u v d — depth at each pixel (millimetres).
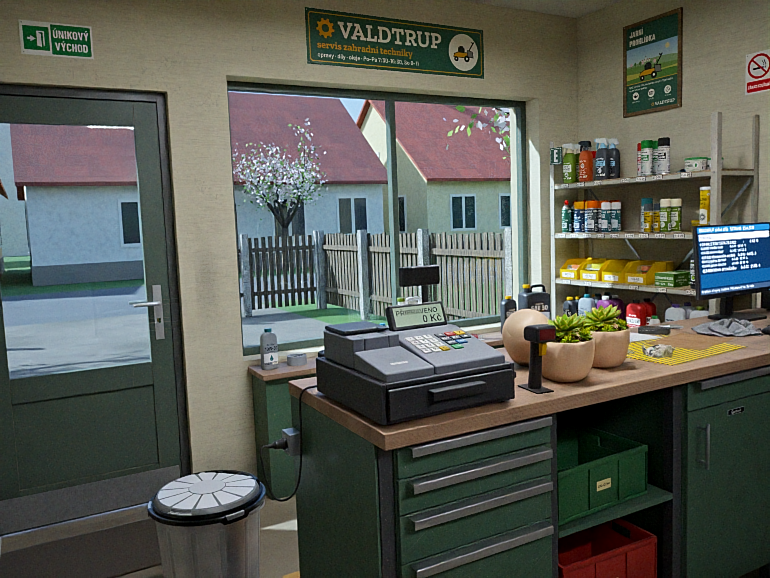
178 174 3312
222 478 2504
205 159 3371
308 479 2031
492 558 1782
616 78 4245
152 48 3213
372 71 3788
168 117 3284
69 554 2911
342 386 1780
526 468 1818
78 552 2926
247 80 3542
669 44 3875
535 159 4461
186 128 3315
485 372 1854
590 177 4100
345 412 1745
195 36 3306
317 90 3774
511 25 4238
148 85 3216
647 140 3692
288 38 3536
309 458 2009
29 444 3140
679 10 3791
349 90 3870
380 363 1670
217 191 3411
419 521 1618
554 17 4404
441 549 1698
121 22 3139
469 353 1764
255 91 3618
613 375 2033
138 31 3177
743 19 3484
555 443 1891
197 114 3336
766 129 3424
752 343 2434
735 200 3589
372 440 1610
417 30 3907
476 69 4127
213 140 3383
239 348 3524
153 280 3349
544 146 4439
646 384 1978
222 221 3434
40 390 3136
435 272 2043
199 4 3304
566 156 4233
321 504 1951
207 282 3419
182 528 2247
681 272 3666
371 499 1647
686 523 2173
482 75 4152
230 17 3382
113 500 3328
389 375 1605
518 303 4306
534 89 4364
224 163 3418
